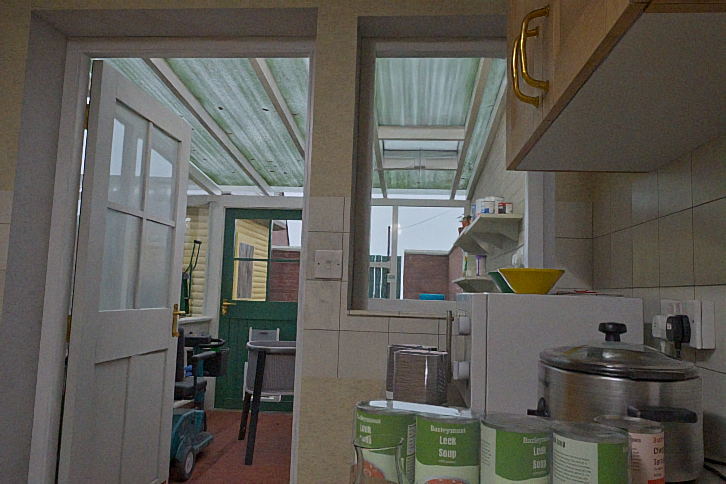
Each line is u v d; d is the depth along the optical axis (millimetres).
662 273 1201
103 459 2264
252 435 3774
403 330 1692
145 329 2564
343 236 1735
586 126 958
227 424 4856
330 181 1756
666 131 970
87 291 2099
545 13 915
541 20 967
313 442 1680
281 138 4300
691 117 893
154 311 2649
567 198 1692
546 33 926
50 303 1999
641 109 865
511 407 1145
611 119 917
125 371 2420
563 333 1152
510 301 1167
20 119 1863
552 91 874
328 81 1790
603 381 786
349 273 1765
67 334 2059
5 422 1829
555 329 1154
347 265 1725
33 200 1936
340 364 1697
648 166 1222
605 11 634
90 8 1883
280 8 1834
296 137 4026
